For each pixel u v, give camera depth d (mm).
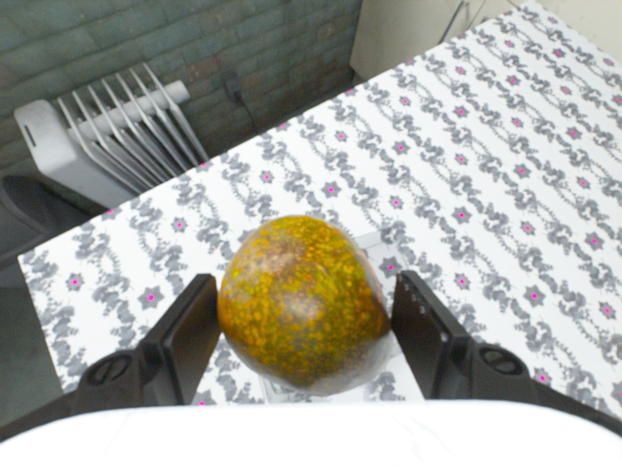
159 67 831
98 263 318
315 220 102
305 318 79
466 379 64
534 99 445
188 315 79
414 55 1024
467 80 452
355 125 407
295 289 81
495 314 321
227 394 279
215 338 102
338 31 1162
